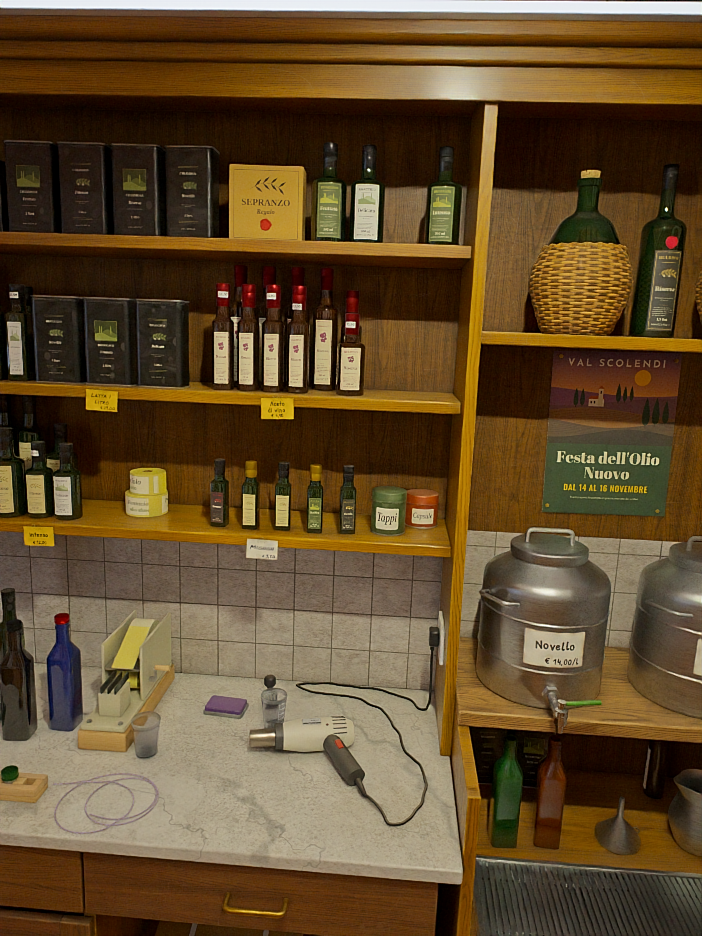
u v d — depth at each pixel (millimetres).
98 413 1749
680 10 1182
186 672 1872
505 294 1623
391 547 1519
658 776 1721
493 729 1737
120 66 1301
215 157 1464
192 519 1644
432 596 1780
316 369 1593
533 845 1562
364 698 1781
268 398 1472
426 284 1632
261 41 1263
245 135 1596
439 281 1628
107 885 1294
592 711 1461
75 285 1691
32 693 1558
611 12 1192
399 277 1633
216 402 1485
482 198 1315
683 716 1455
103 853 1266
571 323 1423
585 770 1841
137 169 1452
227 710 1669
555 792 1522
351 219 1464
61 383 1535
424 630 1800
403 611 1794
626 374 1636
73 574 1840
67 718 1579
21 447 1673
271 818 1333
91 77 1309
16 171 1462
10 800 1351
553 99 1260
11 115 1624
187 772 1460
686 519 1696
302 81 1284
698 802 1525
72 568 1837
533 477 1702
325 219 1441
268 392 1510
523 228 1592
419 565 1767
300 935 1588
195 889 1282
